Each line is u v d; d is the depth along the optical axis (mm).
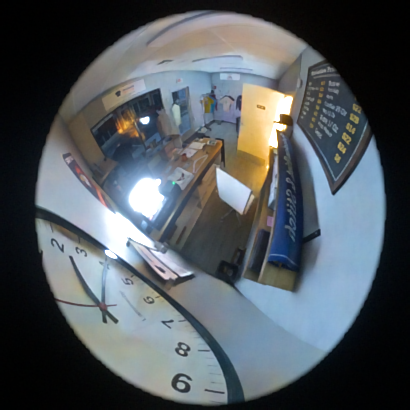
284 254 276
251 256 593
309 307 127
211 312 234
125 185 1114
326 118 155
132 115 1443
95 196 355
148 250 400
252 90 1282
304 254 300
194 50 495
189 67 1443
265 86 2212
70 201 86
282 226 337
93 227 161
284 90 995
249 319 250
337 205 163
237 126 2506
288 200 375
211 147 1666
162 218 988
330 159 197
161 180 1364
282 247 293
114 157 1400
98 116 650
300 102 438
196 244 1846
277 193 473
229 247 1787
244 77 2280
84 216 138
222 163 2827
